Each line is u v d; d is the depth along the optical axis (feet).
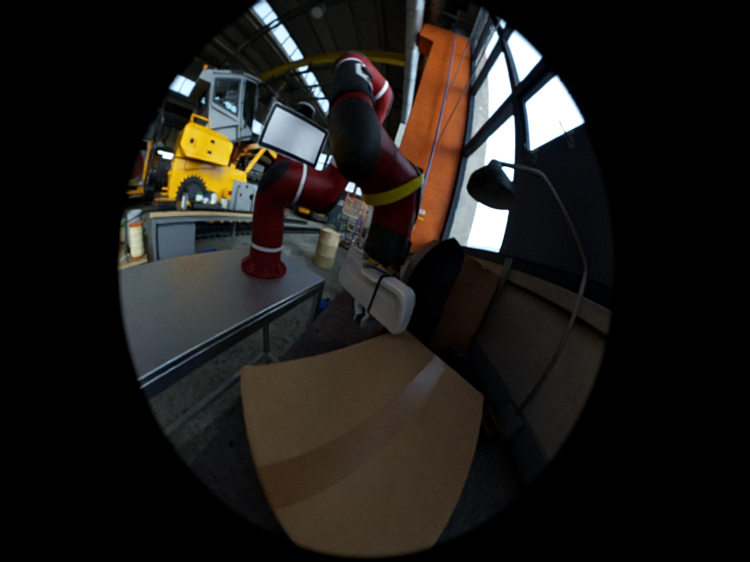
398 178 0.601
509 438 0.372
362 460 0.214
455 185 4.323
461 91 3.298
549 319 0.598
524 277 1.044
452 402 0.451
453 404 0.440
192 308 0.527
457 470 0.166
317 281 1.969
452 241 0.922
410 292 0.806
